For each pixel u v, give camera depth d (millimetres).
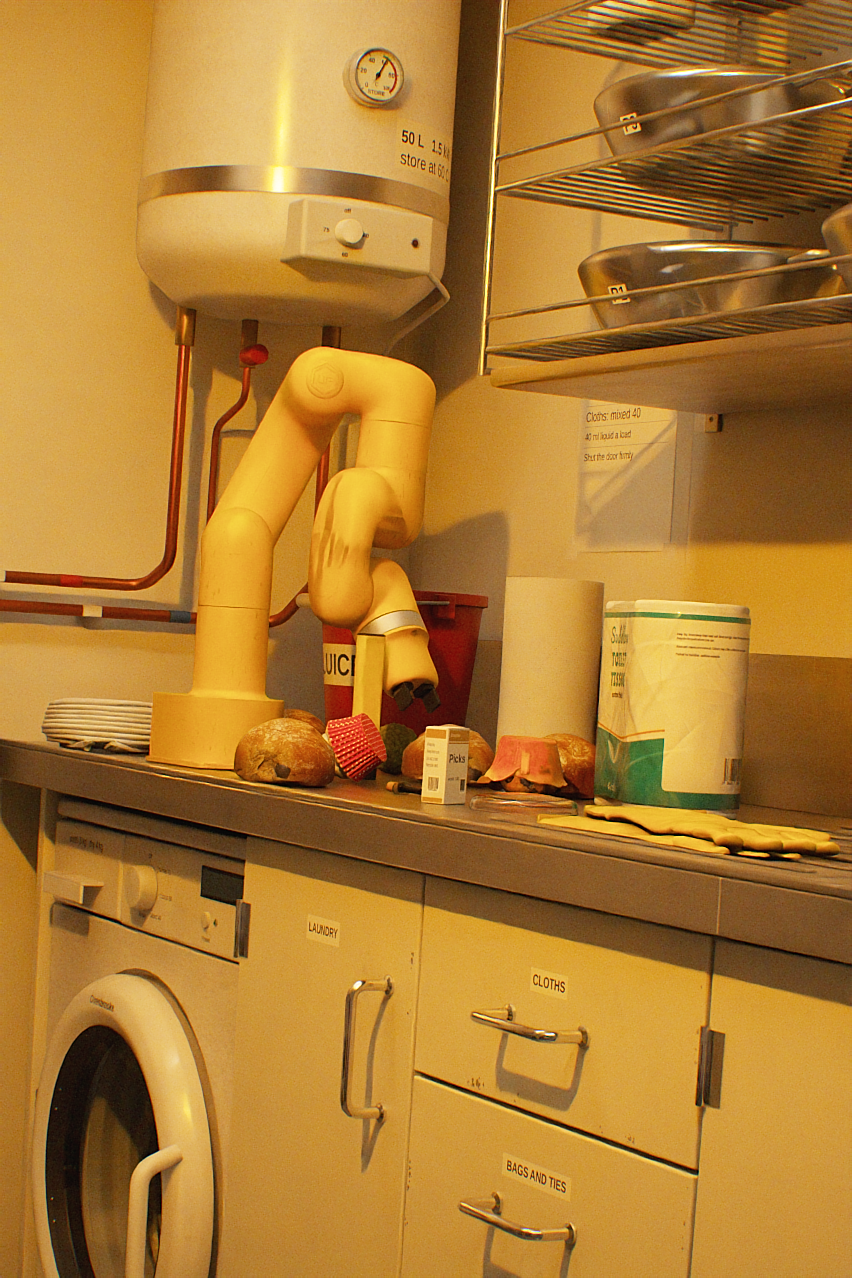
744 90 2267
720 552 2793
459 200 3359
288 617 3285
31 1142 3000
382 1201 2167
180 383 3118
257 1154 2390
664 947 1814
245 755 2510
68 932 2946
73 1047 2811
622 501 2970
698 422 2843
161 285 3069
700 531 2829
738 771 2368
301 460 2917
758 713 2692
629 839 1994
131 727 2980
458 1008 2070
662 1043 1809
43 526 3183
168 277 3026
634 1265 1823
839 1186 1621
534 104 3198
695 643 2336
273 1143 2361
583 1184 1890
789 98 2398
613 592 2980
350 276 2962
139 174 3227
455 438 3335
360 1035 2218
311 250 2885
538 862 1925
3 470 3156
